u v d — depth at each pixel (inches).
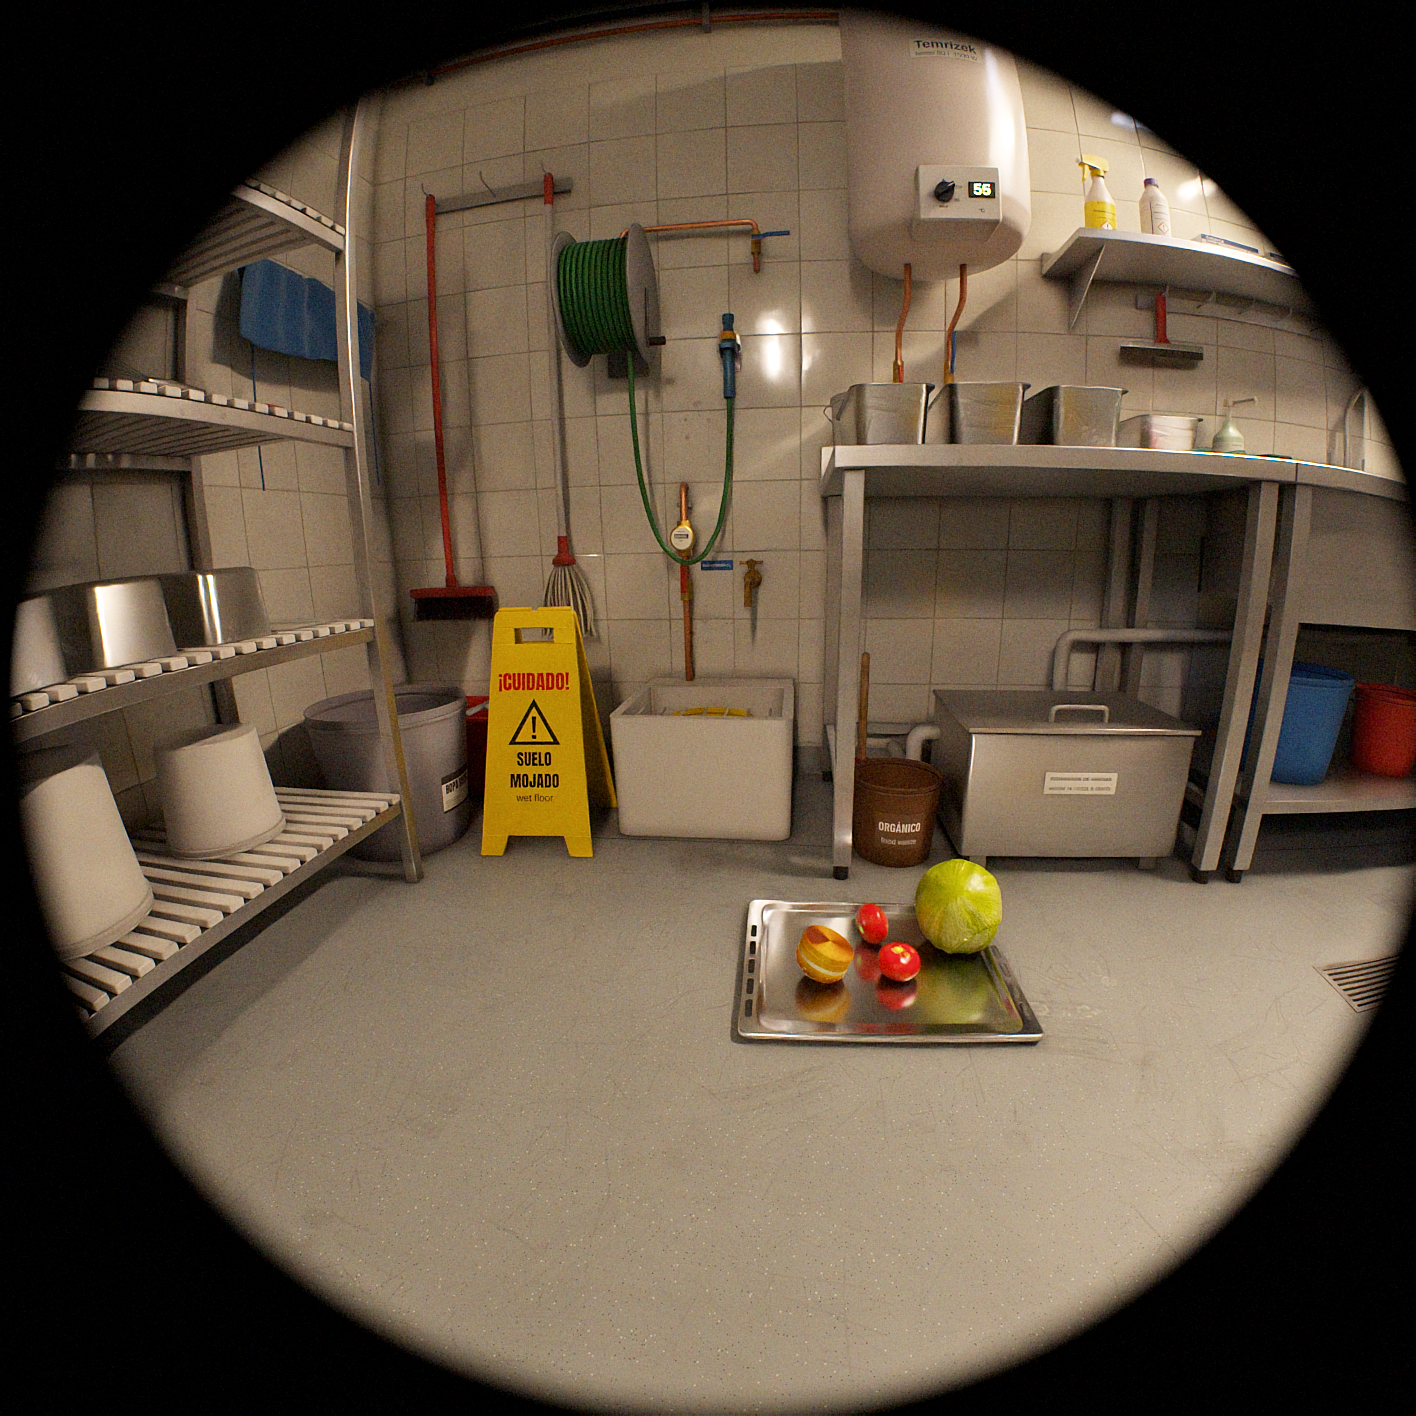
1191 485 49.15
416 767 56.47
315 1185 25.49
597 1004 39.23
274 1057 33.30
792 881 53.85
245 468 54.12
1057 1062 33.09
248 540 55.22
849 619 48.06
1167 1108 29.00
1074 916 47.15
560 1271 22.77
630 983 41.24
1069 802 51.94
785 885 53.23
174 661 30.56
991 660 73.52
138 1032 33.30
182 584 34.91
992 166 45.97
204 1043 33.58
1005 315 63.78
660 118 61.98
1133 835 52.02
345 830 44.88
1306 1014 33.63
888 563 72.06
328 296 57.21
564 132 63.29
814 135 60.94
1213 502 59.45
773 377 68.30
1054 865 55.15
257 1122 28.56
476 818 67.63
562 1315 20.90
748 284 65.99
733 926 47.52
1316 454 62.62
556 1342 19.75
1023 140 47.43
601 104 62.04
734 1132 29.84
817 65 58.56
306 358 60.51
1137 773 50.63
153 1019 34.79
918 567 71.80
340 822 45.98
